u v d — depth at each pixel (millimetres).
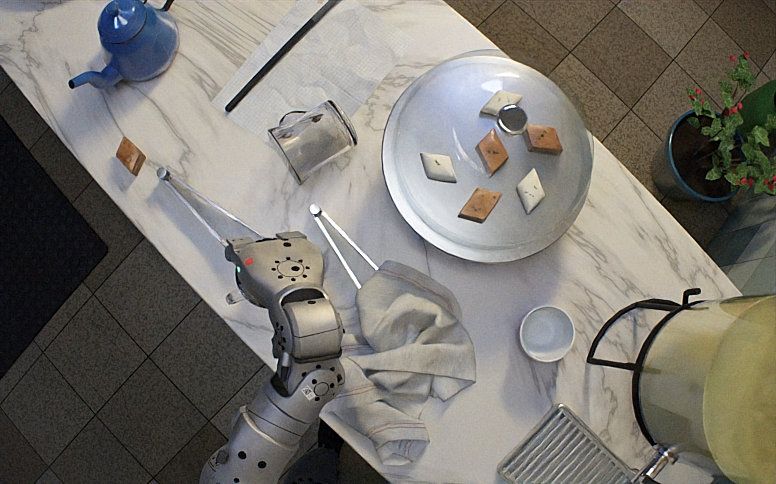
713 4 1910
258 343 884
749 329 496
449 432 870
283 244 682
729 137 1299
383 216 902
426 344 855
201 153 913
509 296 889
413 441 860
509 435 869
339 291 891
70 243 1818
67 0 944
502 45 1888
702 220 1829
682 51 1889
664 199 1836
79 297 1811
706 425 522
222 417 1774
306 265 657
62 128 920
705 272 892
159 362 1790
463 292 890
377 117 917
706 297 887
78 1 944
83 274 1807
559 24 1897
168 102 922
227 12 937
